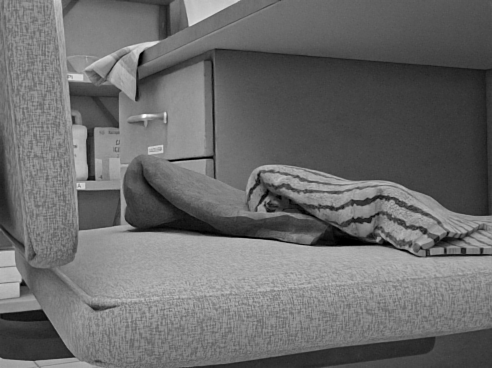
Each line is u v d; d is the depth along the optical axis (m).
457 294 0.404
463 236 0.471
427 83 1.259
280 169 0.550
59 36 0.358
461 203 1.293
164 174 0.565
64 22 2.651
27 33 0.337
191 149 1.099
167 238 0.494
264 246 0.459
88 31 2.694
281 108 1.116
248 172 1.086
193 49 1.070
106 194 2.718
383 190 0.480
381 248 0.472
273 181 0.545
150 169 0.567
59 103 0.344
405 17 0.884
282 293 0.367
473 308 0.408
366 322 0.381
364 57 1.170
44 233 0.340
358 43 1.048
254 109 1.093
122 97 1.401
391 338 0.410
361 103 1.189
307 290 0.373
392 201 0.473
